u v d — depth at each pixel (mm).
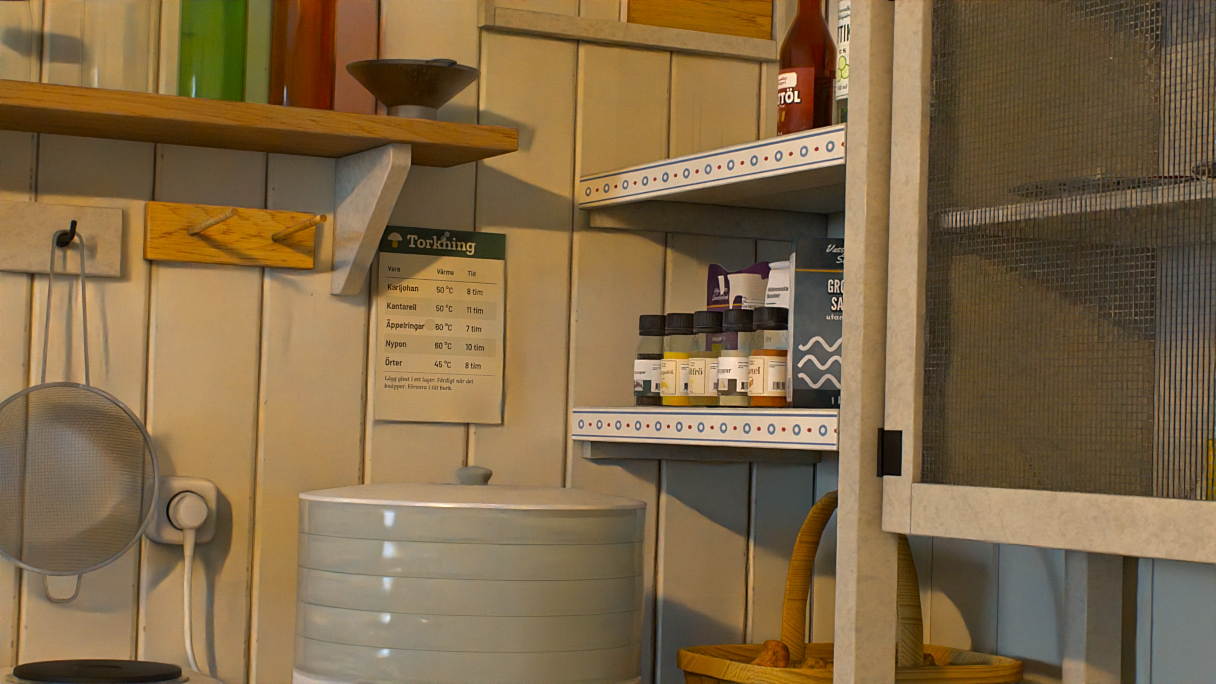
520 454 2469
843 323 2003
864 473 1973
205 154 2315
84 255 2237
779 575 2616
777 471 2618
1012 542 1800
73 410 2247
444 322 2423
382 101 2297
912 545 2449
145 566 2277
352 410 2381
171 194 2298
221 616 2311
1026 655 2260
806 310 2121
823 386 2118
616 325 2527
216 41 2323
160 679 1984
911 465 1933
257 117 2144
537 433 2479
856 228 1991
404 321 2402
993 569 2317
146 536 2273
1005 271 1838
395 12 2415
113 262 2250
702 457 2550
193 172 2309
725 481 2586
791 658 2272
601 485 2513
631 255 2538
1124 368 2076
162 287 2291
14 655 2217
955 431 1892
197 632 2299
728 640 2583
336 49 2383
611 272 2526
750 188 2385
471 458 2444
